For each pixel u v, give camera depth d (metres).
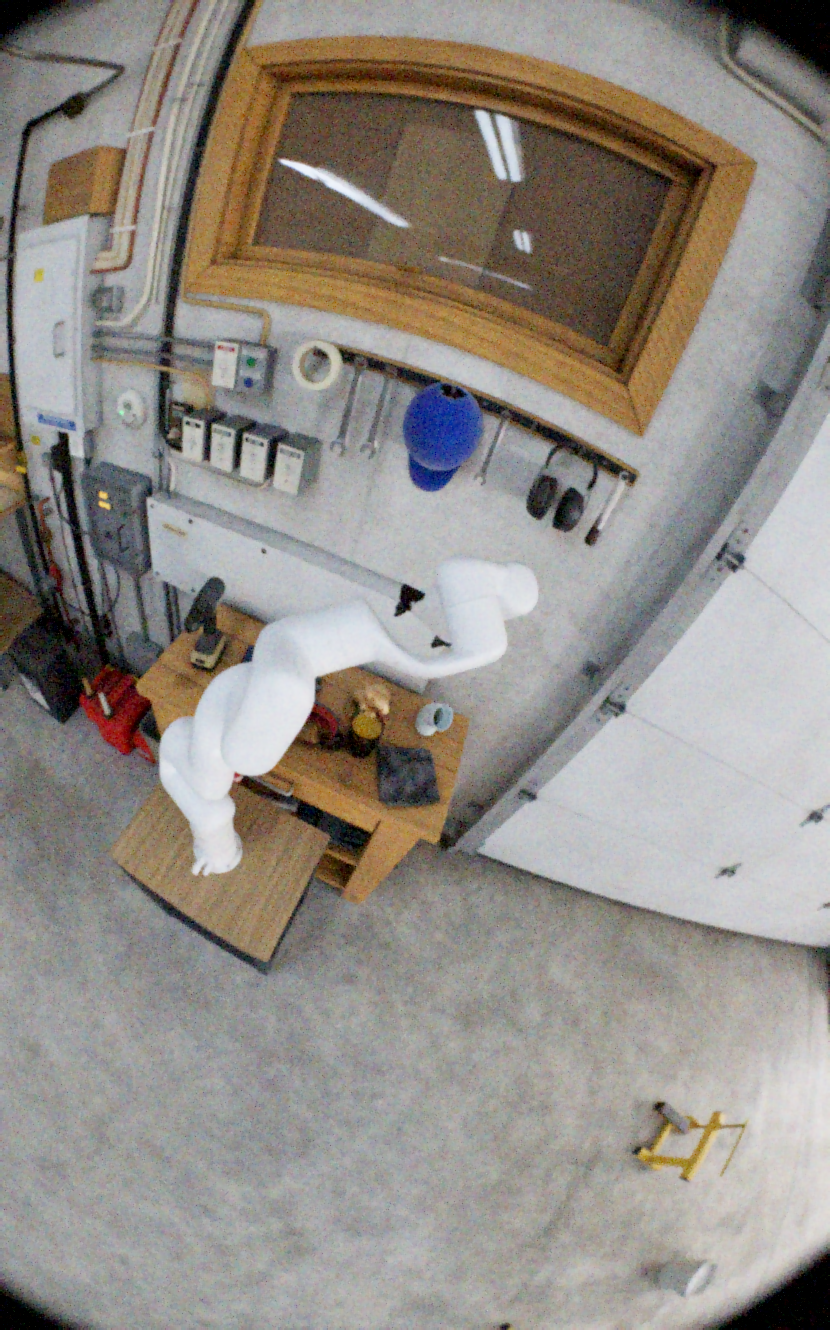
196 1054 1.085
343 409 0.929
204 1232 0.553
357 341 0.811
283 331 0.831
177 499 1.205
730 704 0.995
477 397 0.804
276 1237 0.616
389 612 1.167
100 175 0.490
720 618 0.867
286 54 0.300
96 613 1.809
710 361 0.581
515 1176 0.926
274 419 0.992
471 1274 0.548
